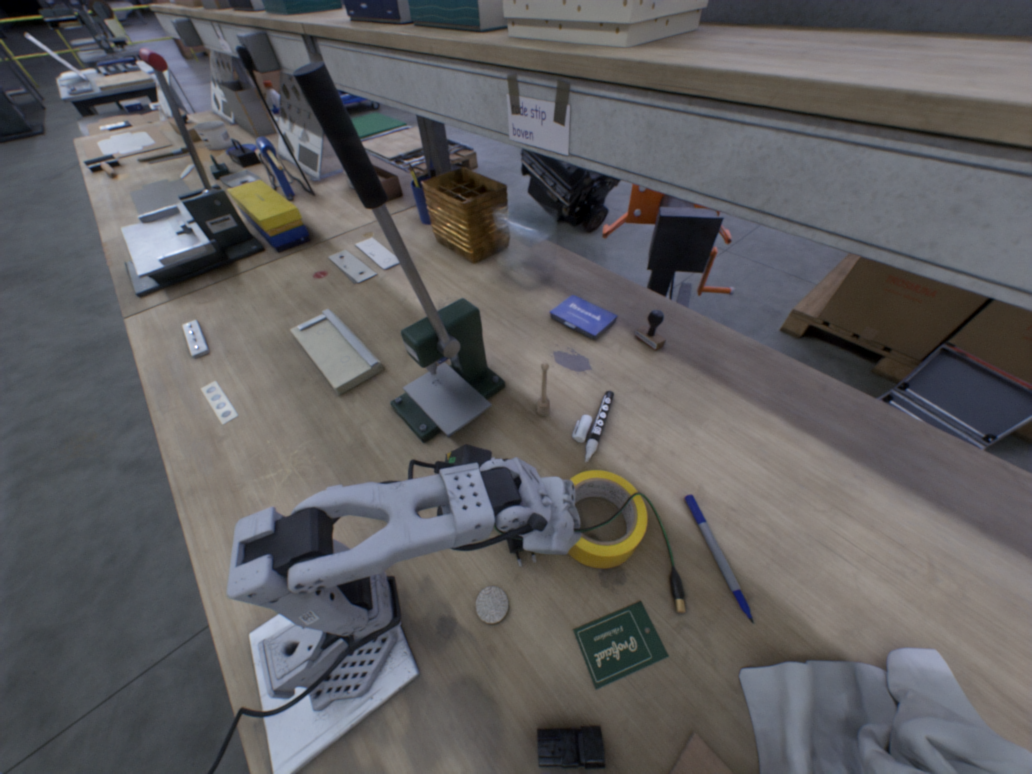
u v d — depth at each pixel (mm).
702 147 345
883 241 286
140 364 739
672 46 375
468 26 526
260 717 345
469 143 4286
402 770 348
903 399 1618
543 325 752
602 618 418
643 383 639
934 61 280
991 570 430
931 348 1575
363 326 780
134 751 1042
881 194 274
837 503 489
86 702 1119
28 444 1769
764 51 336
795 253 2478
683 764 338
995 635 391
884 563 440
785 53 326
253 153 1459
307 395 662
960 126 230
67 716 1100
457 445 577
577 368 670
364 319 795
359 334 764
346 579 237
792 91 277
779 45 350
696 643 399
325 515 257
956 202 249
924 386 1574
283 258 982
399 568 465
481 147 4175
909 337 1611
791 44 350
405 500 267
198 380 701
